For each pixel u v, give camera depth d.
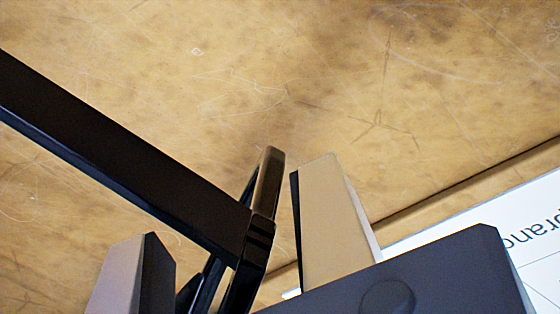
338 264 0.160
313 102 0.271
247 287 0.164
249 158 0.292
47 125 0.161
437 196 0.294
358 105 0.271
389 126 0.276
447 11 0.243
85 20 0.256
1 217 0.325
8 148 0.298
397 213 0.303
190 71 0.266
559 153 0.272
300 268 0.169
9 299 0.364
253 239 0.165
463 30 0.247
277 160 0.195
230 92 0.271
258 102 0.273
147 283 0.185
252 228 0.167
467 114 0.269
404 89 0.264
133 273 0.186
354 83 0.264
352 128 0.278
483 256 0.120
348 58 0.258
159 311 0.183
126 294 0.181
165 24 0.254
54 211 0.320
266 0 0.245
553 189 0.281
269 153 0.196
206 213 0.164
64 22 0.257
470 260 0.120
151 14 0.252
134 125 0.285
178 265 0.337
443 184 0.293
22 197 0.316
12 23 0.259
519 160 0.277
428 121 0.273
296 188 0.186
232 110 0.277
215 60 0.263
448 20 0.245
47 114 0.163
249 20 0.251
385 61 0.257
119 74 0.270
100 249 0.334
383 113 0.272
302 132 0.281
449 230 0.300
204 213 0.164
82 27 0.258
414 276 0.122
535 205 0.287
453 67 0.257
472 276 0.118
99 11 0.253
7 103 0.161
